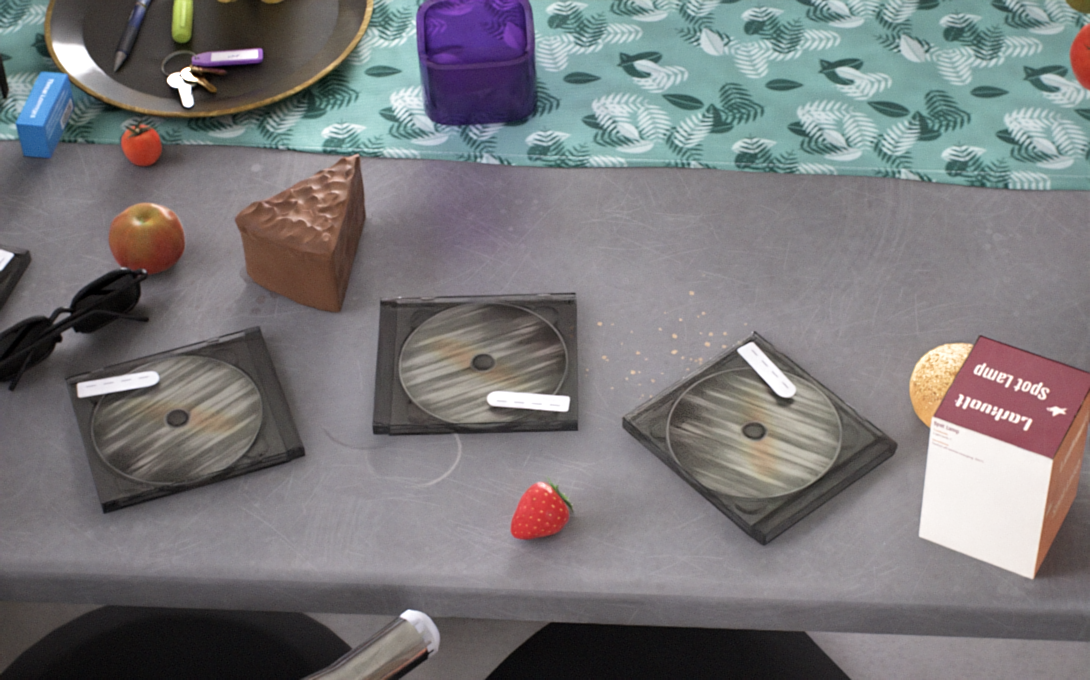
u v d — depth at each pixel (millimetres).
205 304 1809
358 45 2007
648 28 2008
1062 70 1954
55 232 1868
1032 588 1602
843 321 1774
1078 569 1612
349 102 1958
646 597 1617
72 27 2024
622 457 1692
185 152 1925
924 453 1685
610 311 1789
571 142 1916
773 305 1787
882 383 1731
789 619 1621
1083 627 1604
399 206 1874
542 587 1621
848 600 1606
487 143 1919
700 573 1621
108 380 1745
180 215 1876
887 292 1792
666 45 1993
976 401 1558
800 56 1977
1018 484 1552
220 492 1684
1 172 1917
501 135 1924
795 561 1625
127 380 1745
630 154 1904
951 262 1811
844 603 1606
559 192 1878
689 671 1945
